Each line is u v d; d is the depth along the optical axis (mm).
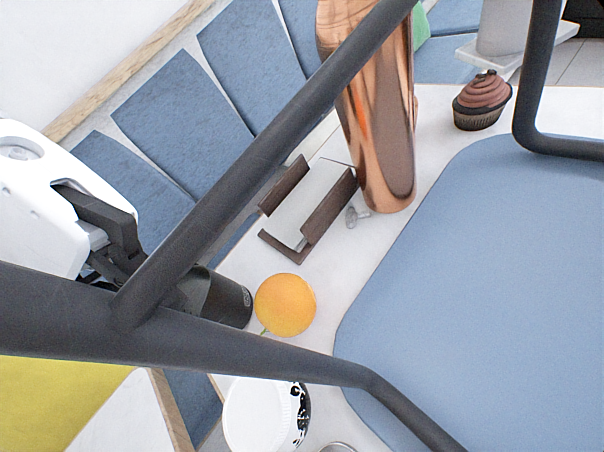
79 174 165
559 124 300
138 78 571
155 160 658
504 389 198
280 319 251
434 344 231
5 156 151
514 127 269
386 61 179
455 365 217
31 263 169
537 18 202
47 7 484
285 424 201
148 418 334
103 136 570
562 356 194
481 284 240
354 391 239
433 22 1017
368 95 198
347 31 166
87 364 611
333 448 225
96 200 161
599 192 239
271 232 386
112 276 168
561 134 282
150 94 597
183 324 82
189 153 704
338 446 224
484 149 312
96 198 166
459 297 242
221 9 626
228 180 74
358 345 259
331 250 346
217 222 73
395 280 276
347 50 84
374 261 311
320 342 288
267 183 969
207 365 88
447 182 310
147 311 69
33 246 157
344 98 210
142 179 652
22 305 53
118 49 574
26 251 162
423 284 262
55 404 586
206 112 692
